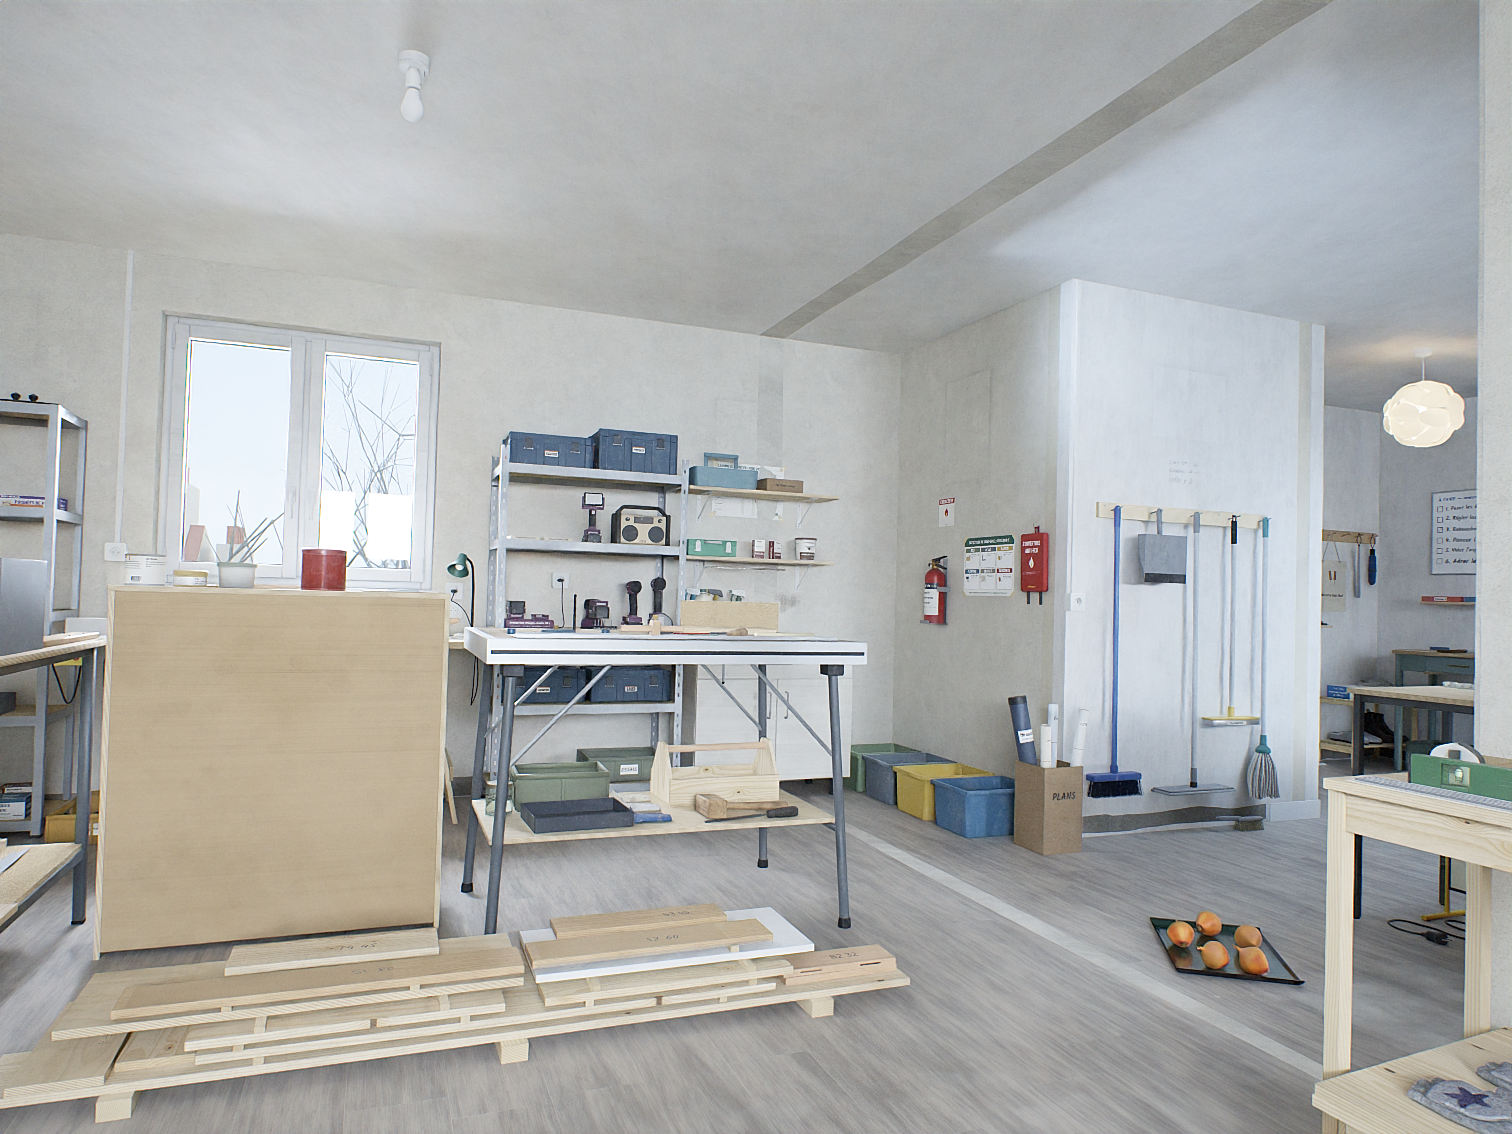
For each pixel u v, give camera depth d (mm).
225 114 2966
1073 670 4223
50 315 4099
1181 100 2729
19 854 2646
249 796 2688
